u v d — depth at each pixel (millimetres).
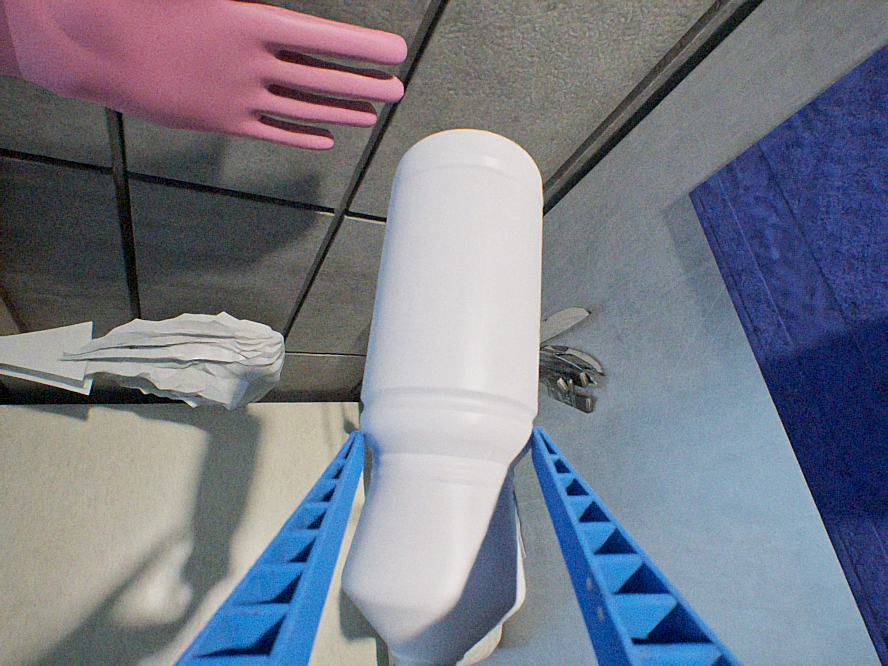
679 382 389
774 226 329
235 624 110
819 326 302
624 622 112
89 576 789
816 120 311
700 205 378
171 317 693
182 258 571
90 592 782
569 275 508
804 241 313
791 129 323
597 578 117
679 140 402
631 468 425
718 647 98
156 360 627
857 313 286
